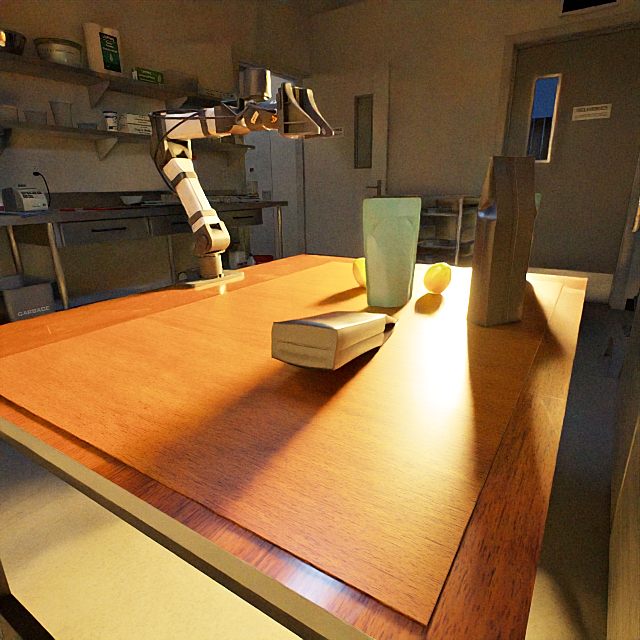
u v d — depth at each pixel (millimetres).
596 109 3349
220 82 3583
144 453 410
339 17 4203
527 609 256
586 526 1297
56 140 2626
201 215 1116
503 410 479
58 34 2544
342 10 4169
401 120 4124
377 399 508
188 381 563
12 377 583
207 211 1135
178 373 588
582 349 2682
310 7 4153
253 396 520
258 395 522
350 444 420
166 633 1003
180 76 3263
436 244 3802
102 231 2308
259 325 789
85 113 2740
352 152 4338
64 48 2363
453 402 498
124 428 454
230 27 3578
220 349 674
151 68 3060
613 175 3398
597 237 3566
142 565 1185
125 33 2868
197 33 3326
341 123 4323
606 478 1507
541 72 3488
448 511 332
